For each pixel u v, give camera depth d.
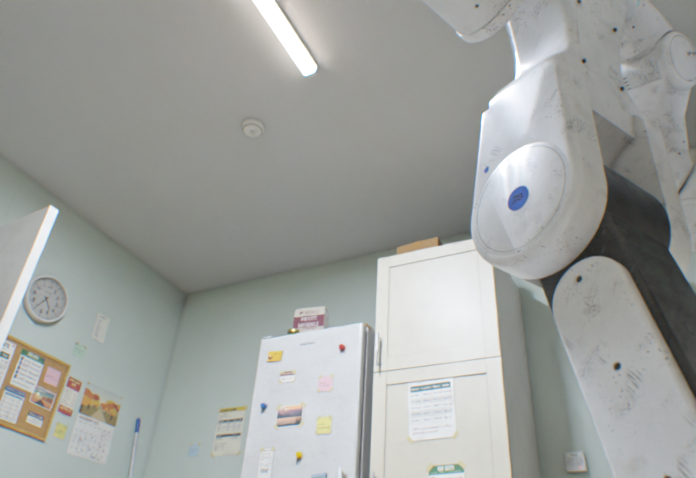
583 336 0.567
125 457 3.812
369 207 3.621
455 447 2.474
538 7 0.828
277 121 3.091
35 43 2.791
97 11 2.626
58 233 3.713
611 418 0.512
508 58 2.677
